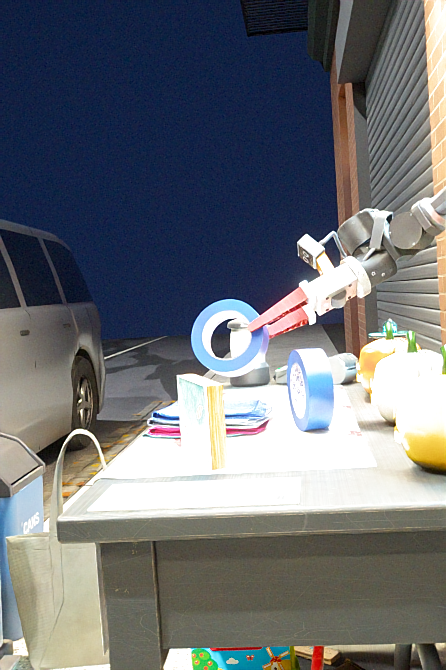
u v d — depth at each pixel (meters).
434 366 1.082
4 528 2.307
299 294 1.195
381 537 0.770
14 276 4.817
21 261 5.041
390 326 1.408
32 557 2.175
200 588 0.791
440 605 0.769
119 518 0.753
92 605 2.167
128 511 0.765
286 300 1.198
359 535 0.772
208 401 0.909
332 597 0.778
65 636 2.163
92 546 2.174
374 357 1.369
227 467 0.918
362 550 0.772
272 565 0.782
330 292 1.205
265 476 0.871
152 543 0.783
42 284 5.297
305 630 0.783
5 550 2.314
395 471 0.854
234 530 0.743
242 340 1.698
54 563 2.167
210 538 0.747
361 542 0.772
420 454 0.826
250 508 0.746
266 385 1.704
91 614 2.166
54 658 2.159
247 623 0.788
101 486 0.876
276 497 0.771
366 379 1.385
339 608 0.778
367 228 1.236
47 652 2.162
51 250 5.805
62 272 5.849
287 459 0.946
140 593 0.786
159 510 0.761
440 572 0.767
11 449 2.510
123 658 0.793
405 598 0.771
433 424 0.805
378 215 1.225
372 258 1.223
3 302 4.509
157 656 0.789
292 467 0.902
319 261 1.248
